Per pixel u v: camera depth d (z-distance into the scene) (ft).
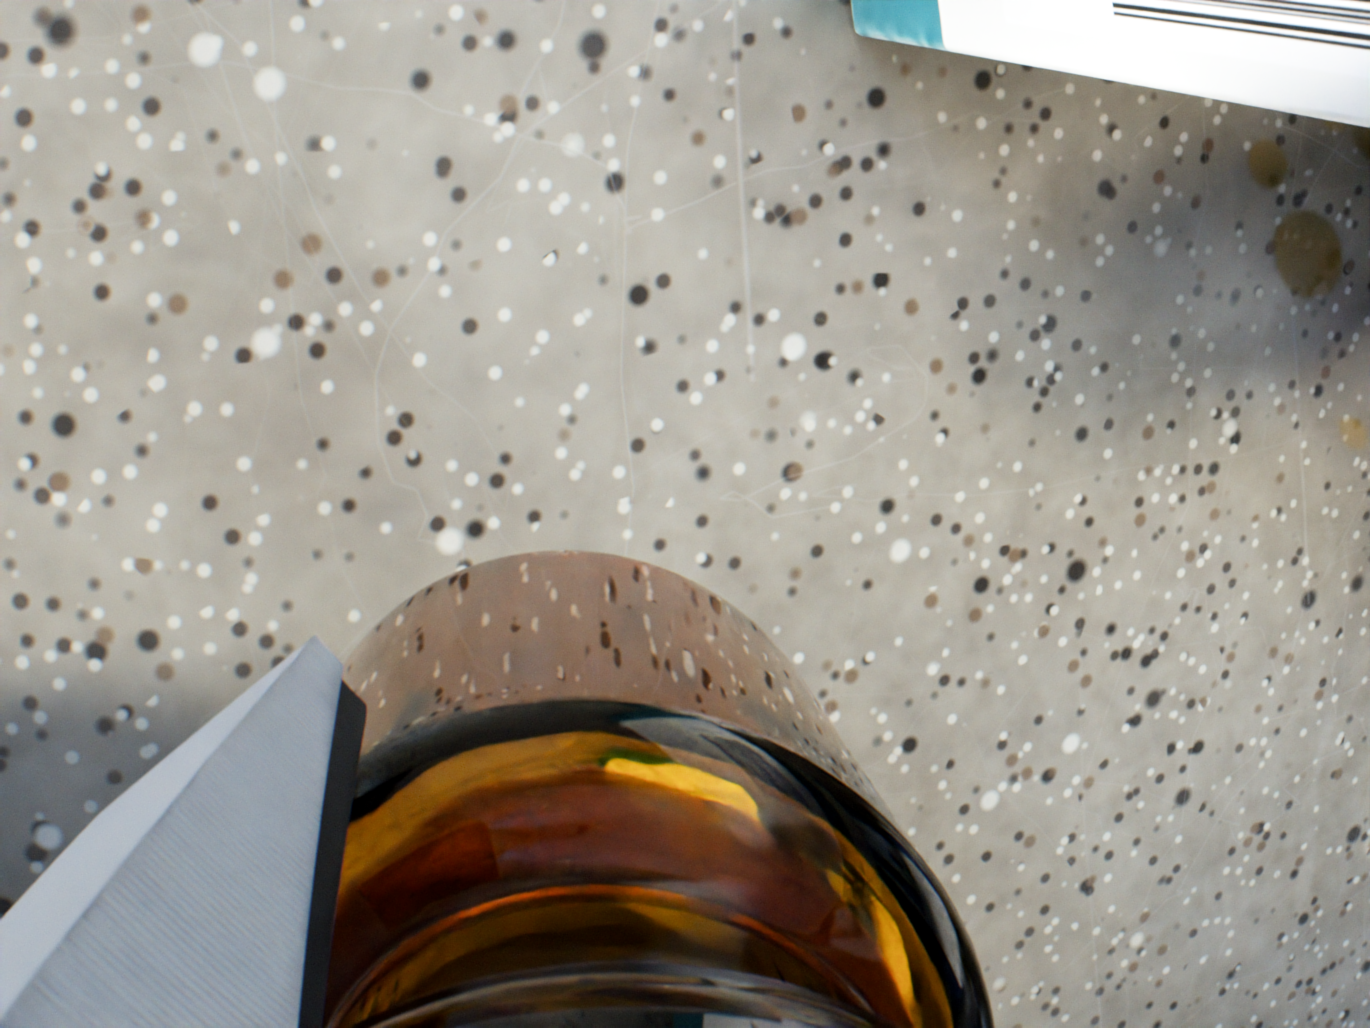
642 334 0.531
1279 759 0.812
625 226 0.519
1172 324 0.704
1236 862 0.805
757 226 0.555
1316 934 0.865
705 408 0.553
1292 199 0.741
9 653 0.385
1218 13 0.411
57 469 0.392
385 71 0.450
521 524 0.509
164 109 0.402
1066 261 0.657
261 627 0.446
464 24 0.466
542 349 0.505
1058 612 0.689
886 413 0.609
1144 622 0.726
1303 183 0.744
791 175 0.561
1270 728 0.802
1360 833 0.874
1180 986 0.793
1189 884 0.783
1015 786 0.689
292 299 0.441
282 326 0.440
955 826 0.669
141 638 0.417
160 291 0.409
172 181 0.407
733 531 0.570
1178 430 0.718
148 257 0.405
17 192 0.372
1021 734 0.687
